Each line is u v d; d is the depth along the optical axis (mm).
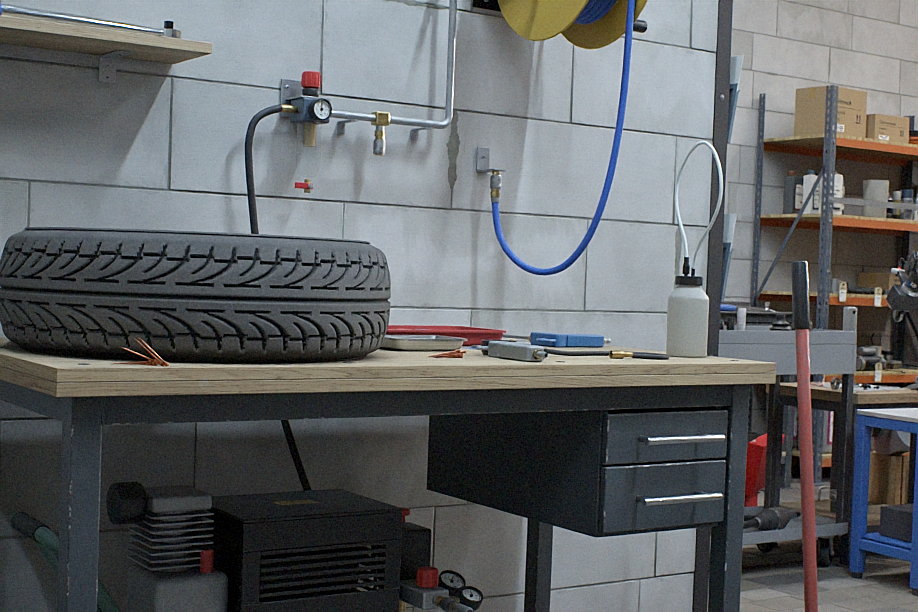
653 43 3038
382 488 2698
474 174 2789
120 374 1703
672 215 3093
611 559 3033
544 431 2319
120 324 1798
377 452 2689
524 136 2854
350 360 1993
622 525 2211
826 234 6850
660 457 2250
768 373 2337
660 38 3050
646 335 3062
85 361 1777
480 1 2772
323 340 1893
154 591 2040
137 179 2395
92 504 1720
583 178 2945
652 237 3061
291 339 1859
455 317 2777
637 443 2221
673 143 3083
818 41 7510
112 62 2357
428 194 2728
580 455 2238
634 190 3026
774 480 5093
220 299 1806
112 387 1698
